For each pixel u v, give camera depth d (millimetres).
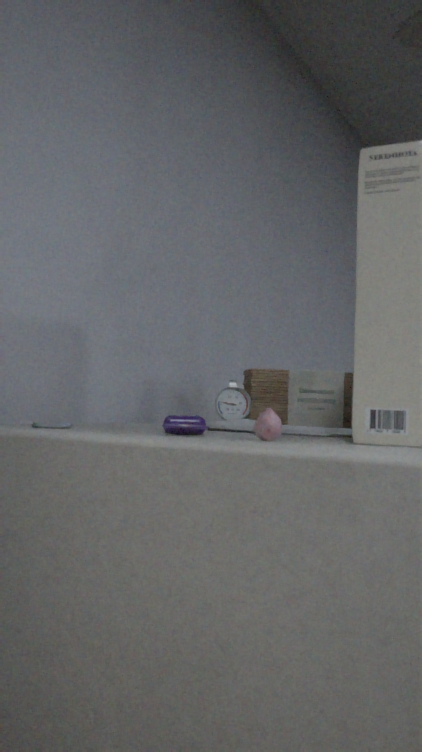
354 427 600
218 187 1342
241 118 1432
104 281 1020
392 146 602
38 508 599
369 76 1814
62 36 933
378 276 599
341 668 444
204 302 1295
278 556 473
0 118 834
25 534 606
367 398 597
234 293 1409
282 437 687
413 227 589
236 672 485
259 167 1515
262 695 473
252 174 1483
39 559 595
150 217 1129
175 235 1200
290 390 1084
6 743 602
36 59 889
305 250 1776
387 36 1614
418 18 1535
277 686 468
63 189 937
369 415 595
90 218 990
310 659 456
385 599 432
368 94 1917
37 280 893
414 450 534
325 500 458
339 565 450
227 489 499
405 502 429
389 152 602
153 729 520
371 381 596
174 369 1200
